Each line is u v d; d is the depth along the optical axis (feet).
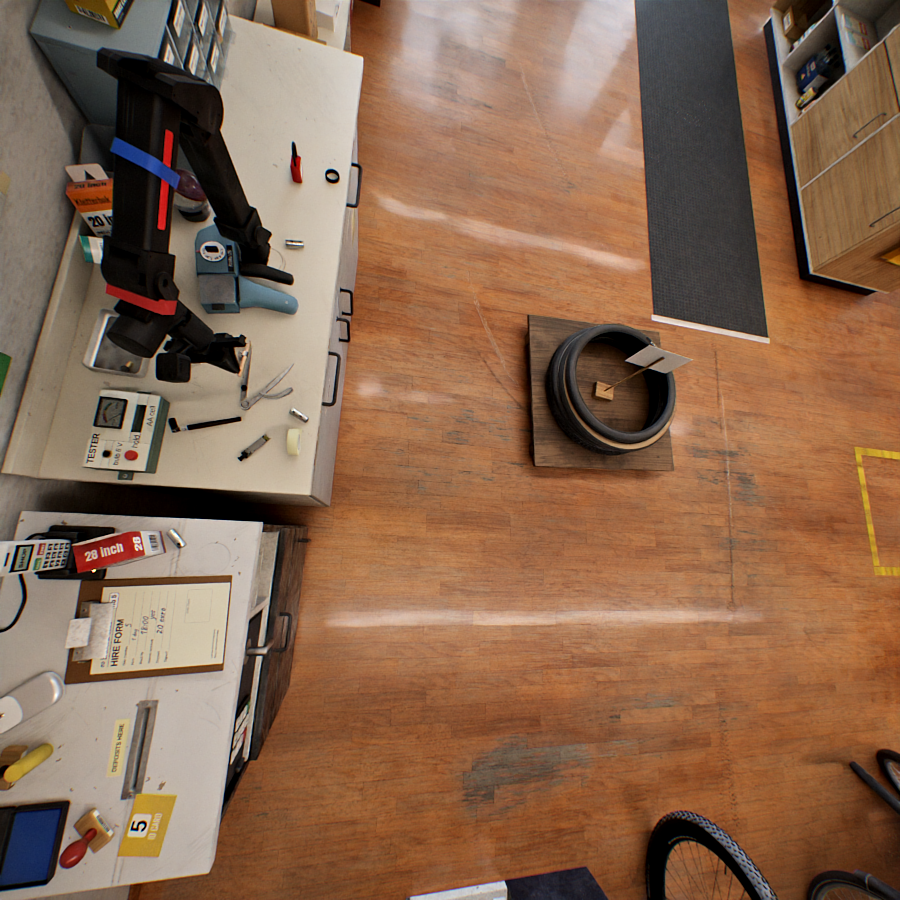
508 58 7.977
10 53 2.051
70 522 2.374
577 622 6.130
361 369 6.025
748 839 6.164
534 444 6.152
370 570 5.522
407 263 6.554
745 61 9.973
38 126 2.250
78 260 2.527
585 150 8.032
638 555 6.611
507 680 5.706
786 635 7.050
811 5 10.019
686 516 6.993
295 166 3.014
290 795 4.815
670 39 9.369
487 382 6.513
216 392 2.711
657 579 6.616
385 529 5.675
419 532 5.786
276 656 3.679
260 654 2.926
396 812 5.058
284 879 4.650
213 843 2.267
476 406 6.384
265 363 2.828
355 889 4.802
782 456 7.816
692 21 9.714
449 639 5.612
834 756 6.831
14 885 2.011
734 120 9.400
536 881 5.204
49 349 2.369
